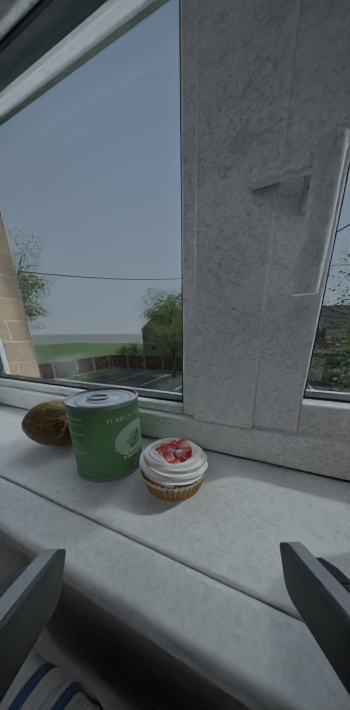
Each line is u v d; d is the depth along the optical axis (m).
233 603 0.110
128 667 0.231
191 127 0.175
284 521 0.157
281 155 0.150
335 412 0.197
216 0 0.139
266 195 0.159
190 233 0.200
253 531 0.149
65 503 0.176
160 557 0.133
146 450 0.191
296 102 0.148
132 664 0.223
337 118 0.142
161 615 0.105
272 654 0.092
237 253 0.179
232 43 0.142
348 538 0.144
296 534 0.147
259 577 0.121
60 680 0.139
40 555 0.069
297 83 0.145
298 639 0.097
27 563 0.269
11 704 0.129
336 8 0.129
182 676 0.182
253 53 0.140
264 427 0.229
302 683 0.084
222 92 0.152
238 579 0.120
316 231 0.133
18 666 0.052
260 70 0.141
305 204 0.157
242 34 0.139
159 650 0.185
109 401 0.199
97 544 0.141
